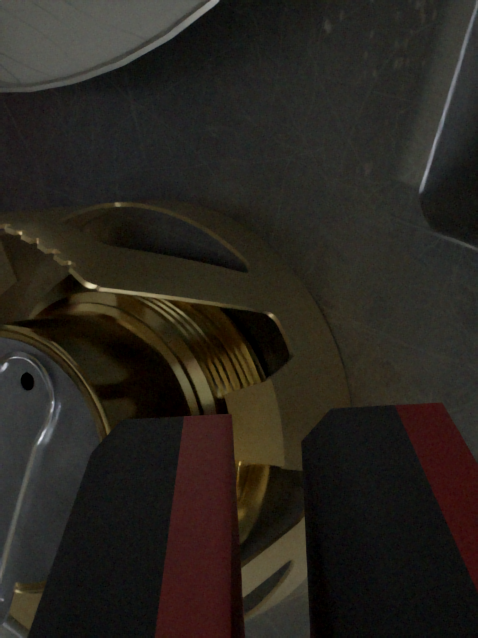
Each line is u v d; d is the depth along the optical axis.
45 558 0.323
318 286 0.345
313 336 0.338
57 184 0.385
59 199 0.385
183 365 0.336
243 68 0.350
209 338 0.346
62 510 0.319
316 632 0.086
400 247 0.332
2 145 0.394
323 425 0.093
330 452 0.087
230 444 0.087
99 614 0.062
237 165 0.354
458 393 0.329
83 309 0.348
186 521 0.074
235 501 0.091
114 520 0.075
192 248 0.364
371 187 0.335
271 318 0.353
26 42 0.361
